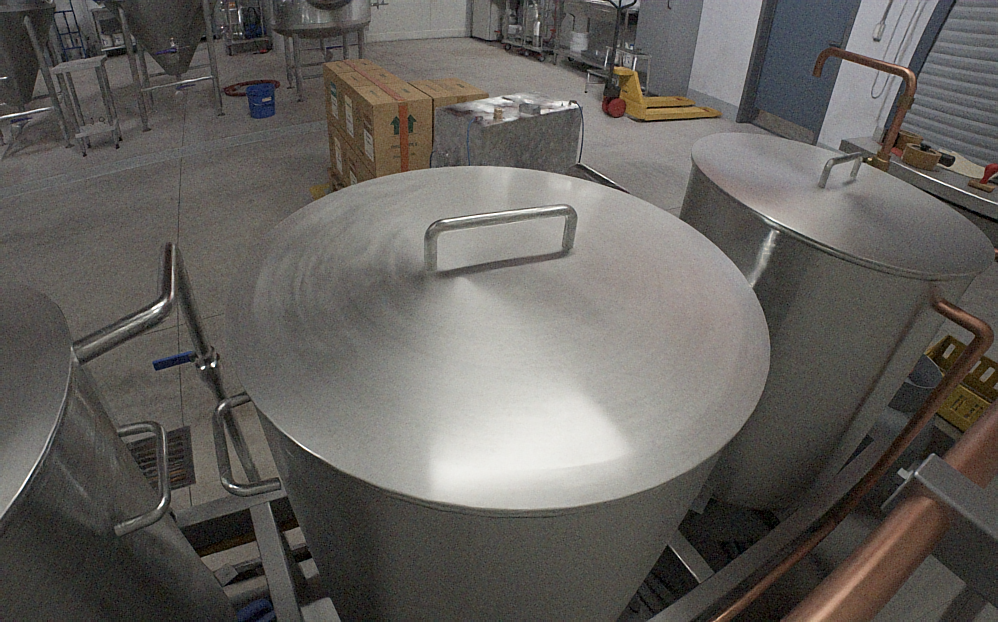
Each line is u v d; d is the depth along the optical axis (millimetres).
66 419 338
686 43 4915
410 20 7646
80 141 3544
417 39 7858
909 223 632
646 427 335
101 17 7420
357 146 2235
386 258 479
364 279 453
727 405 354
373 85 2140
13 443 290
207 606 553
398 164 2068
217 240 2517
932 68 3003
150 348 1842
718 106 4980
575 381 364
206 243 2491
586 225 549
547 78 5715
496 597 379
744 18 4349
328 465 310
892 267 543
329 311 419
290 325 406
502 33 7615
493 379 363
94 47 7969
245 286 453
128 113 4628
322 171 3249
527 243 508
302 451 324
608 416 341
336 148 2691
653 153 3787
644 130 4266
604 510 314
